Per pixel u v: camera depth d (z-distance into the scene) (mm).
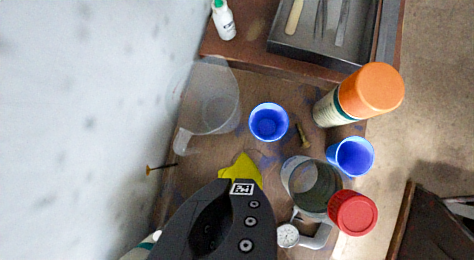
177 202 395
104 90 220
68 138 185
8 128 128
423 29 1183
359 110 199
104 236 274
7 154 131
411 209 1021
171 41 334
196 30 415
